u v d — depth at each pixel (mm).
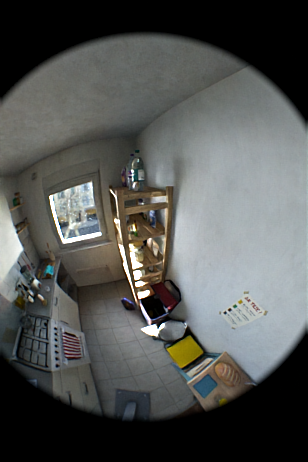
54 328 292
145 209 705
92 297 1523
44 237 1063
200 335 475
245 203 252
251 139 93
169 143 576
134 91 168
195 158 438
